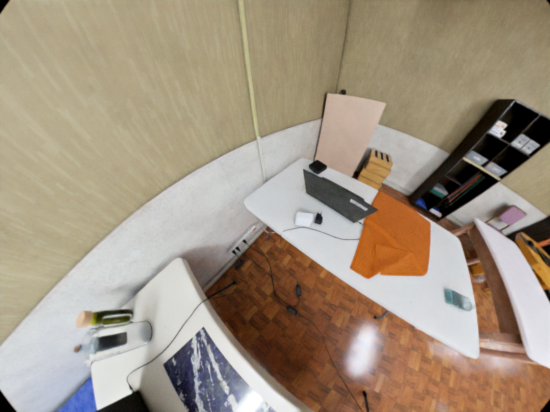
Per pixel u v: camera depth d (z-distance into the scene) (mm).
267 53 330
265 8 185
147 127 206
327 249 460
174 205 382
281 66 421
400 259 368
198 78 236
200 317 282
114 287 219
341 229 520
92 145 113
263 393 137
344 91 945
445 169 848
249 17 187
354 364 418
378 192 684
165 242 397
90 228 148
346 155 1230
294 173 846
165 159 292
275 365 476
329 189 451
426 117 815
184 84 219
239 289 884
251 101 428
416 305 240
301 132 935
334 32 480
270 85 453
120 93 116
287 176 822
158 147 257
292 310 745
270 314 746
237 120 441
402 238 443
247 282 930
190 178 397
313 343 573
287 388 358
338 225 537
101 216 172
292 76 512
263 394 135
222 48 219
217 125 385
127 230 247
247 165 634
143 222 292
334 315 701
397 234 462
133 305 252
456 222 1034
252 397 127
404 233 459
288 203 648
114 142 153
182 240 476
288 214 597
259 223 1139
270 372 440
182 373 145
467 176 647
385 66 599
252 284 918
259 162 705
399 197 1571
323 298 808
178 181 360
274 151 771
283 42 334
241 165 597
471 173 595
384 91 764
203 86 263
